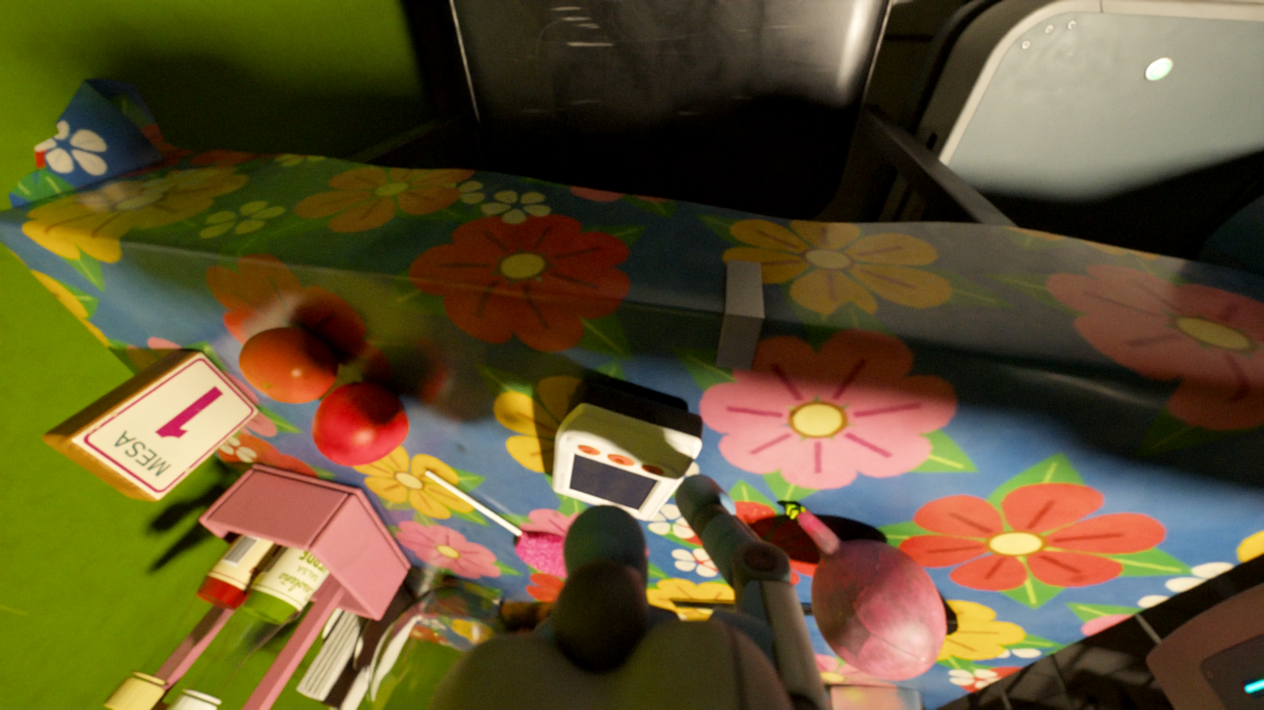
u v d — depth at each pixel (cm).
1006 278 22.2
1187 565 23.8
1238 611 27.2
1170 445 19.3
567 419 22.8
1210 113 49.1
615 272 23.2
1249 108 48.1
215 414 33.0
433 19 80.6
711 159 44.2
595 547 11.1
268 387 26.2
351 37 64.7
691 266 23.7
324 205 29.8
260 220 28.1
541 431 29.3
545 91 43.5
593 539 11.3
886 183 73.8
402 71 75.7
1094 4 45.8
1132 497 21.7
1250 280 22.9
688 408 24.7
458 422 30.9
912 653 22.9
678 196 47.4
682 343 21.8
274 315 27.7
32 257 29.6
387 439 27.8
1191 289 21.8
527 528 39.4
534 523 38.4
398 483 39.4
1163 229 57.0
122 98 38.5
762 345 20.8
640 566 11.5
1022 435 20.8
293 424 36.6
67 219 28.4
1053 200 57.7
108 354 42.4
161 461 29.9
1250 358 18.2
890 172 72.7
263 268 25.2
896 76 73.3
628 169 46.7
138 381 29.9
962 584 29.8
